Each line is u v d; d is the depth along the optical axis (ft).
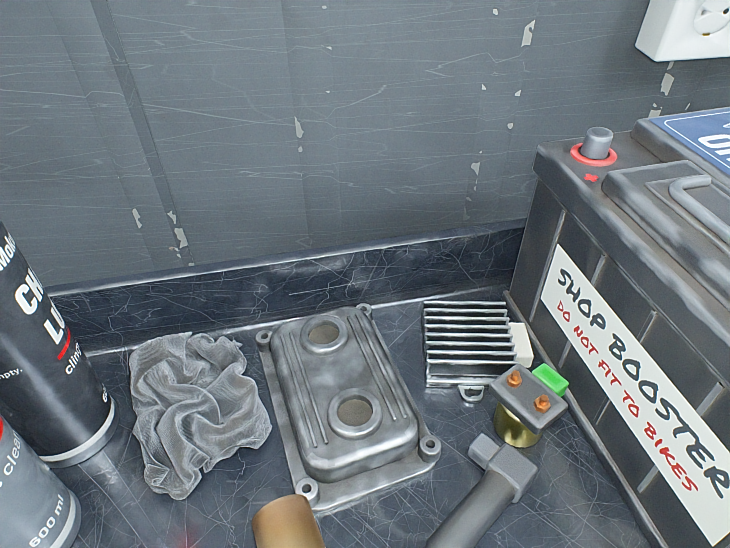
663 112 1.936
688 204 0.955
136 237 2.071
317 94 1.742
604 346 1.168
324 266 1.508
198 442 1.271
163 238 2.076
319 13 1.574
